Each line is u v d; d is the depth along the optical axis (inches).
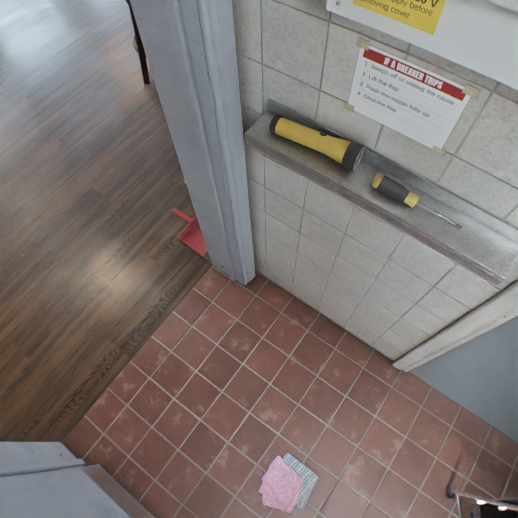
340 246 48.58
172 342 70.28
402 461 60.82
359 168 33.05
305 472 59.36
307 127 33.00
